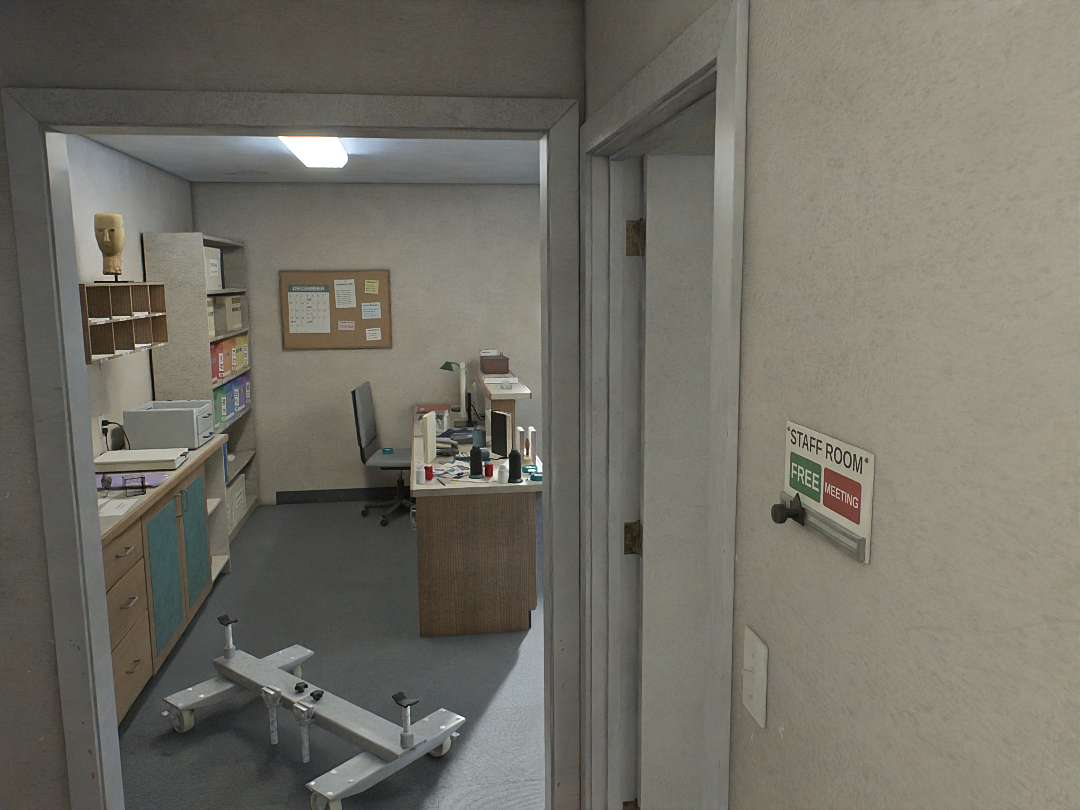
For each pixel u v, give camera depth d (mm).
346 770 2745
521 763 3039
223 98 2024
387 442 6607
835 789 926
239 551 5431
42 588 2146
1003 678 650
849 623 885
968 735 695
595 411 2180
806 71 944
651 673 2256
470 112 2109
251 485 6474
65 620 2149
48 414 2072
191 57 2017
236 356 5935
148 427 4416
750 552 1148
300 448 6519
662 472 2178
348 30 2058
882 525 815
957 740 709
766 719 1110
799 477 982
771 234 1050
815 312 940
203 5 2005
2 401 2069
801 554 993
